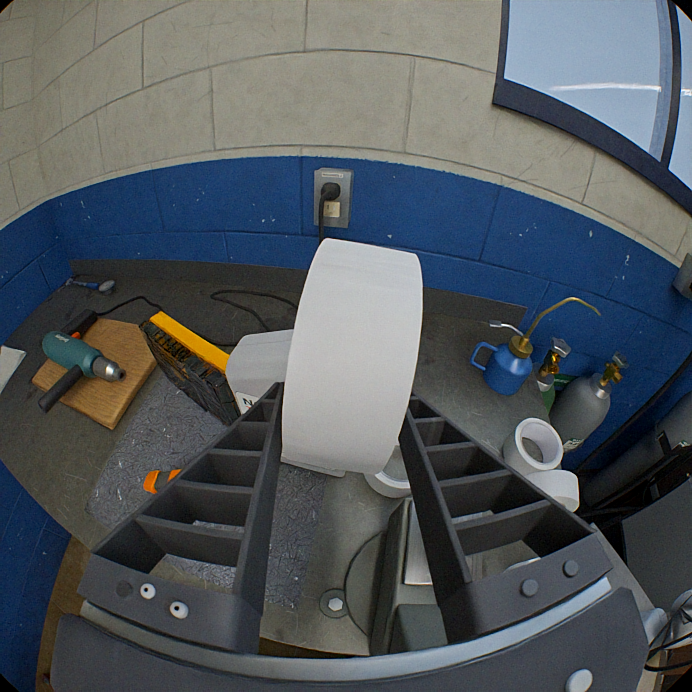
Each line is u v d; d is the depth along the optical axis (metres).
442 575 0.052
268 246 0.657
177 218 0.630
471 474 0.083
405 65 0.345
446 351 0.598
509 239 0.535
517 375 0.472
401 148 0.461
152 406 0.447
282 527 0.329
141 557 0.051
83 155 0.493
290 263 0.680
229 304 0.682
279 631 0.224
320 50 0.342
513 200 0.477
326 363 0.087
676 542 0.279
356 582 0.265
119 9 0.193
